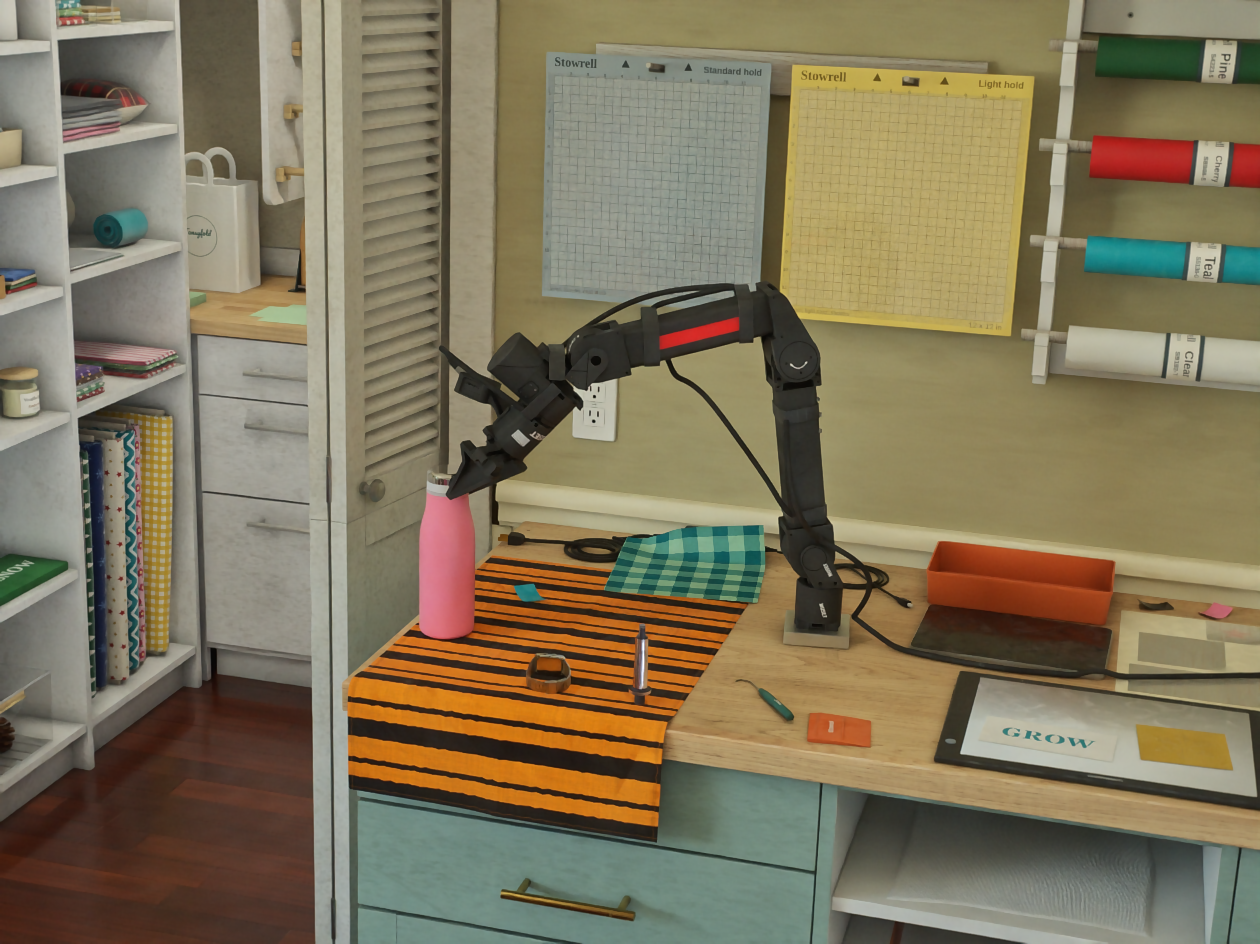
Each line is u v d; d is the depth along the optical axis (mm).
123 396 4008
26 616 3975
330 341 2671
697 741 2151
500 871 2304
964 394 2691
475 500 2931
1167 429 2626
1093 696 2275
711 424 2808
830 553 2398
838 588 2423
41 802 3885
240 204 4525
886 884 2234
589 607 2531
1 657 4020
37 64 3629
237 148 4763
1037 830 2382
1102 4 2492
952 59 2575
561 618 2491
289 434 4264
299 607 4376
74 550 3898
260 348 4227
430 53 2779
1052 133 2564
